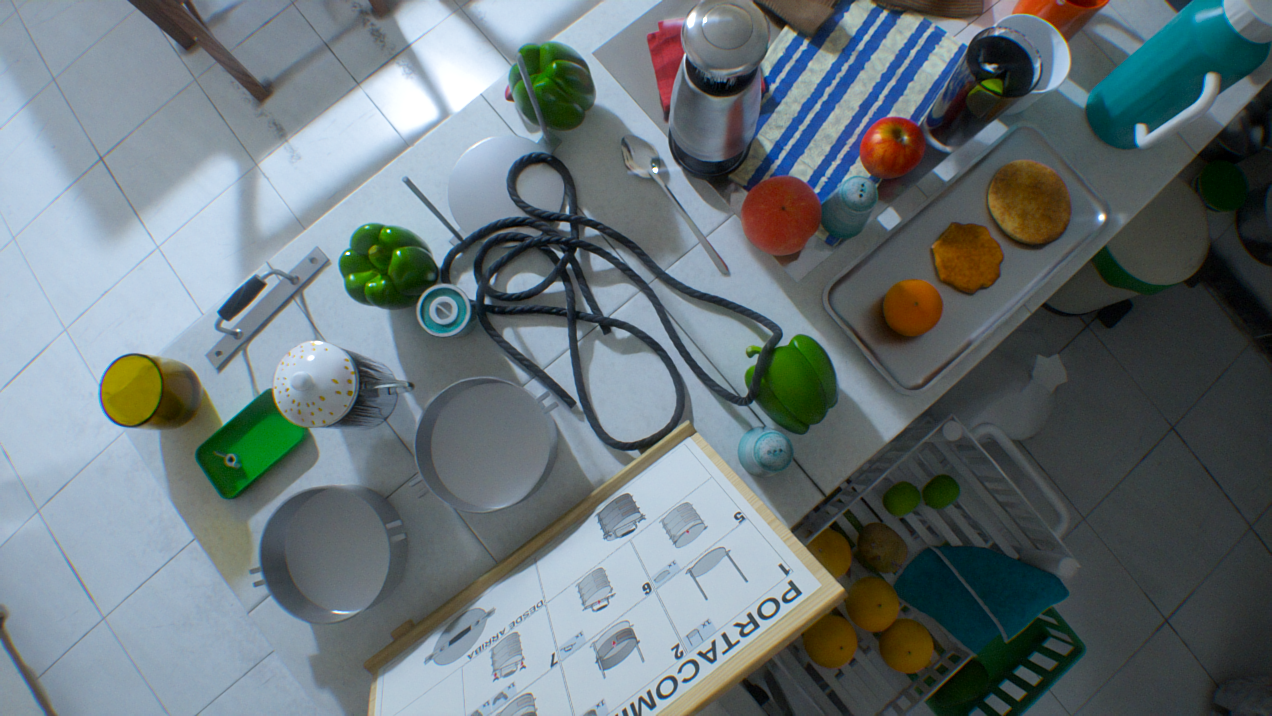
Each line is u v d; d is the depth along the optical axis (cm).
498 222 79.2
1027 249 79.8
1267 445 167.7
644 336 77.7
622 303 79.3
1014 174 79.7
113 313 172.6
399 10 183.8
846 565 99.2
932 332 78.5
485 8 183.8
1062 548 95.8
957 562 102.7
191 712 159.0
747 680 113.1
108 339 171.7
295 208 176.2
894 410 77.6
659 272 78.8
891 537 100.8
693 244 80.2
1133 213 80.8
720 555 57.5
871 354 77.3
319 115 179.7
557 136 82.0
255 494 76.4
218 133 179.2
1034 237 78.7
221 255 174.6
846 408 77.7
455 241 79.9
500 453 76.2
